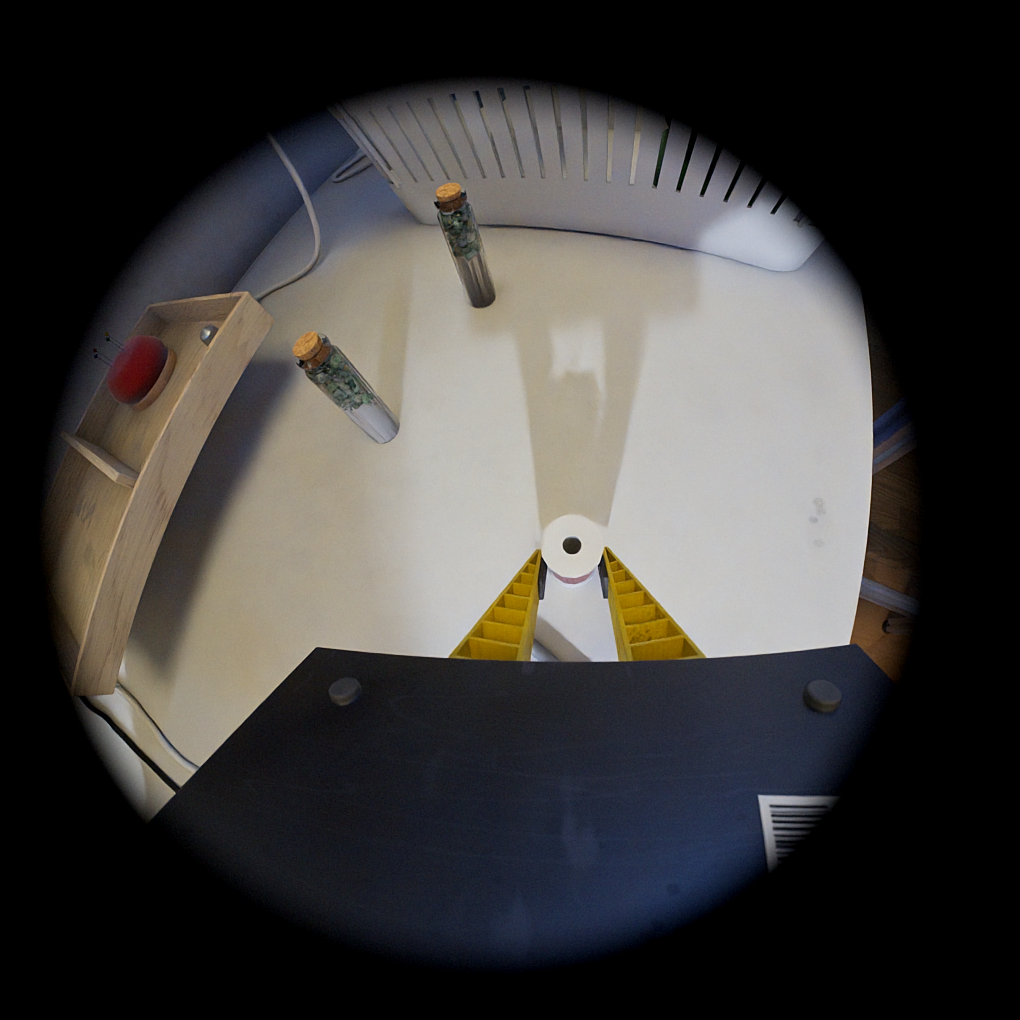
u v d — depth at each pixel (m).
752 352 0.192
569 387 0.214
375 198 0.337
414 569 0.207
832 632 0.145
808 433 0.172
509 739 0.052
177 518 0.271
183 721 0.219
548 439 0.208
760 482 0.173
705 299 0.209
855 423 0.166
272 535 0.238
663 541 0.179
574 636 0.178
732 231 0.188
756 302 0.200
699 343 0.202
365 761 0.050
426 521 0.213
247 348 0.210
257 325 0.210
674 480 0.185
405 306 0.267
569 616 0.181
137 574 0.182
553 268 0.244
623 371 0.209
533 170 0.204
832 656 0.054
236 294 0.196
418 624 0.198
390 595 0.206
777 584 0.159
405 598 0.203
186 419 0.188
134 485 0.172
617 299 0.224
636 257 0.231
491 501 0.207
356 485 0.231
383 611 0.205
